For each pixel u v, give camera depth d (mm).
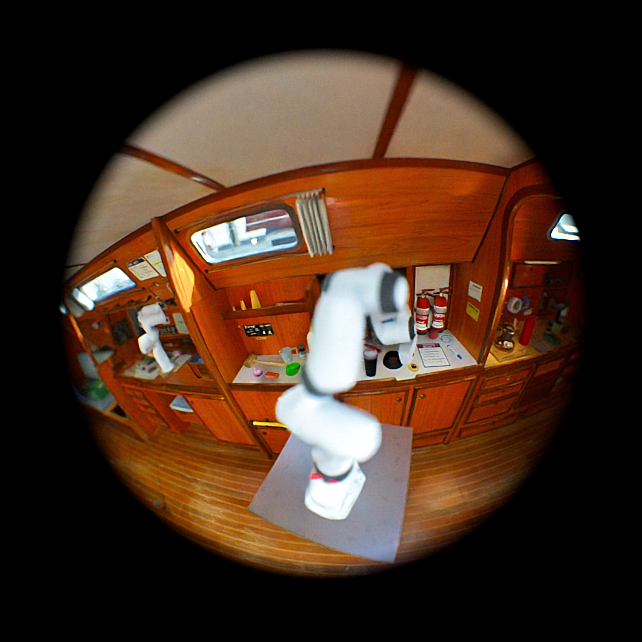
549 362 796
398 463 534
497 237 638
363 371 1012
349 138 397
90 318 1284
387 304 383
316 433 351
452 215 667
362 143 424
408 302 1168
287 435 1182
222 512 921
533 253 763
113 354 1277
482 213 635
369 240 800
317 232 707
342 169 549
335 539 342
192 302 843
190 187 488
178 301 757
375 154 479
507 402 963
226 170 458
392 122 317
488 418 1027
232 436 1323
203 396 1114
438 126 315
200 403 1162
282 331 1217
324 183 595
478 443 1138
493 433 1159
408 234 765
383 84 205
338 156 496
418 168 529
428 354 1032
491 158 416
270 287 1094
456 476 973
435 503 851
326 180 586
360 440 315
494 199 571
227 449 1452
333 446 328
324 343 367
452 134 338
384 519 376
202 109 203
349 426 335
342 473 435
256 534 799
